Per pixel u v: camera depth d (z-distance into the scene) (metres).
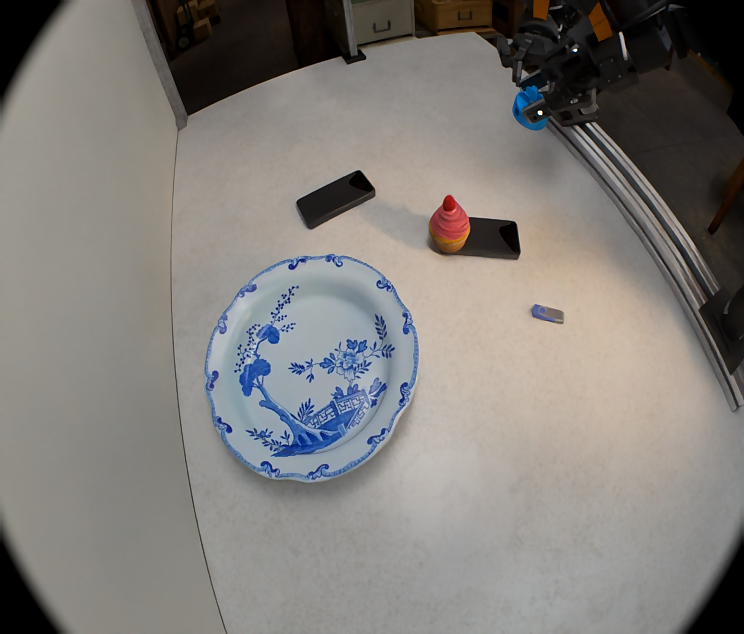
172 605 0.305
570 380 0.500
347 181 0.698
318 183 0.727
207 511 0.462
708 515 0.357
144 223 0.581
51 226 0.295
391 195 0.691
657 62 0.272
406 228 0.651
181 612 0.314
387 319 0.519
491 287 0.583
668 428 0.439
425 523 0.438
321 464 0.434
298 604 0.400
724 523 0.339
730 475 0.372
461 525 0.432
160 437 0.447
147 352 0.486
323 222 0.671
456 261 0.611
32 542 0.157
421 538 0.430
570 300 0.558
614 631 0.321
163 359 0.536
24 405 0.204
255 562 0.428
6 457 0.163
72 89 0.346
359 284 0.548
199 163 0.819
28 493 0.175
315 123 0.830
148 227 0.597
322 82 0.927
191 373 0.564
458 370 0.527
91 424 0.302
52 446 0.228
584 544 0.392
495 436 0.479
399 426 0.500
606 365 0.502
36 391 0.226
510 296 0.572
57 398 0.256
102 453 0.304
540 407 0.489
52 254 0.292
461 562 0.409
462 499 0.447
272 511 0.460
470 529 0.428
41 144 0.276
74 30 0.333
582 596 0.359
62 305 0.299
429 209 0.667
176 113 0.902
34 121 0.257
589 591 0.360
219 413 0.471
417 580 0.405
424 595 0.395
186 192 0.773
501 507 0.435
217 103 0.957
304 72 0.972
